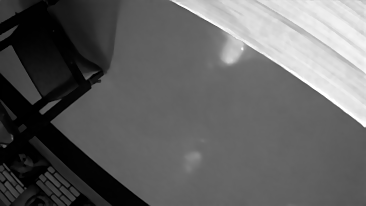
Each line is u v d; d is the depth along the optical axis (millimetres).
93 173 2910
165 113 1624
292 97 1104
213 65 1242
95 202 3217
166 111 1609
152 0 1215
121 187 2673
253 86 1186
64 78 1651
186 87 1413
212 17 182
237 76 1204
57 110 1466
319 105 1049
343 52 144
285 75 1068
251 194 1615
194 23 1168
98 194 3265
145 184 2325
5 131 1345
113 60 1614
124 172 2423
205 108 1423
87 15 1516
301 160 1258
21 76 2635
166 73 1434
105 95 1877
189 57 1292
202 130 1530
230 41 1123
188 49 1268
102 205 3207
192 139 1623
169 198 2231
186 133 1622
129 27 1391
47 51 1595
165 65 1406
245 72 1169
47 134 3117
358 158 1063
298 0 144
